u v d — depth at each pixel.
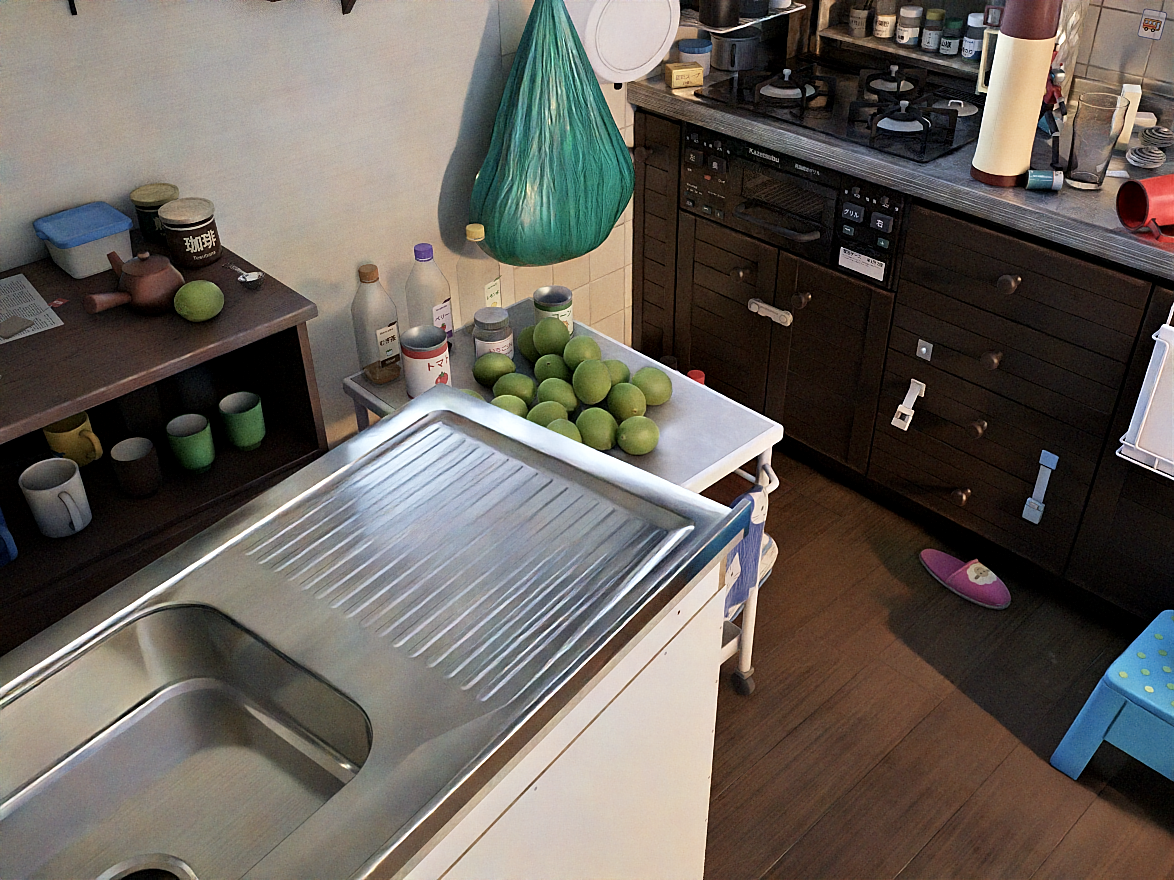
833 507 2.597
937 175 2.083
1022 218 1.976
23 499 1.719
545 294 2.018
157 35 1.784
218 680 1.274
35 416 1.427
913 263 2.211
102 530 1.655
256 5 1.877
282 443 1.830
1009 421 2.197
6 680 1.122
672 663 1.328
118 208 1.857
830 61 2.642
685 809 1.551
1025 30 1.893
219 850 1.101
